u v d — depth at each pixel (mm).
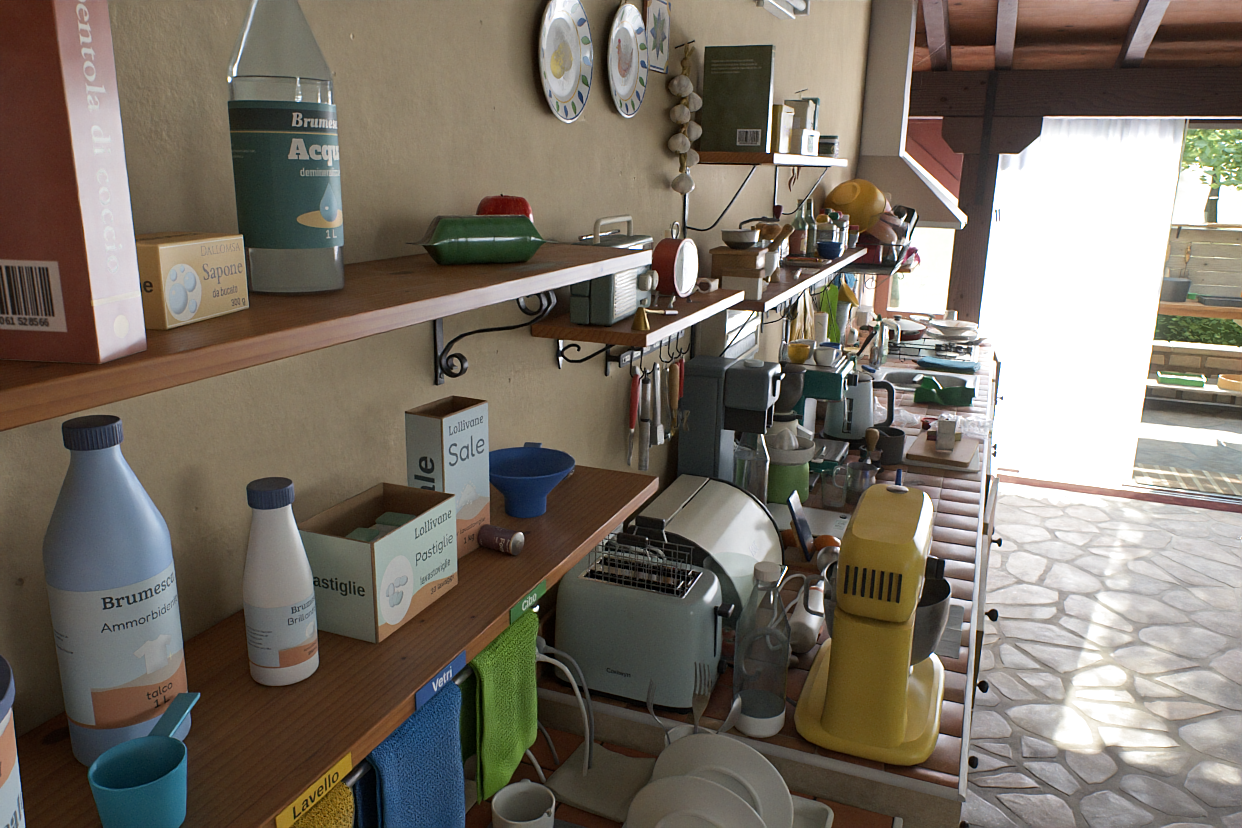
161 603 664
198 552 858
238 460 892
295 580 765
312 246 751
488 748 959
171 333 590
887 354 4408
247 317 655
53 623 649
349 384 1035
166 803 596
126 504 642
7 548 685
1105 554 4482
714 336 2232
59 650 651
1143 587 4132
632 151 1739
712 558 1722
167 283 597
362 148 1009
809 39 3080
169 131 775
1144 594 4064
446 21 1130
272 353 605
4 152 473
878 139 4360
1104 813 2665
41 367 489
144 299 595
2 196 480
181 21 774
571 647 1526
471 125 1209
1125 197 4911
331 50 947
